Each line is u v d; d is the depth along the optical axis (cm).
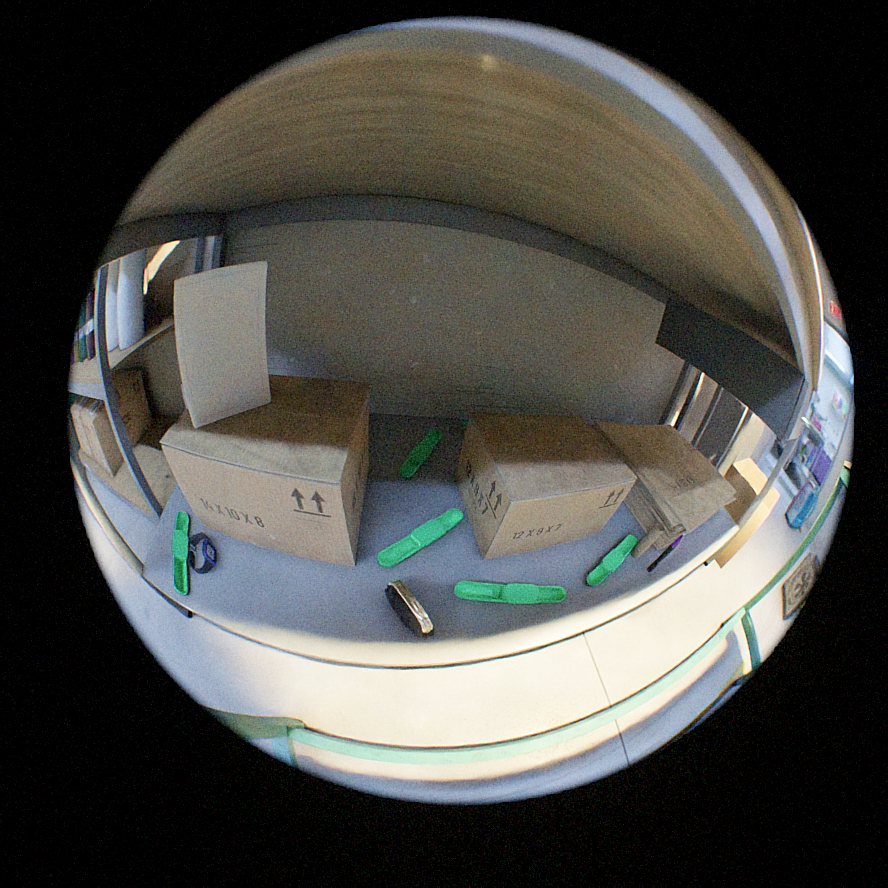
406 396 90.2
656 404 114.0
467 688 38.6
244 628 22.8
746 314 37.9
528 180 30.0
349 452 37.5
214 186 18.3
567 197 32.6
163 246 36.7
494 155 23.2
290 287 64.9
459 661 30.2
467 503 58.9
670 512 52.2
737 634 29.8
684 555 50.4
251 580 31.5
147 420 57.0
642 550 49.4
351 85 7.0
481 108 12.2
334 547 38.5
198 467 27.8
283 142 14.4
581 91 6.2
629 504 66.6
